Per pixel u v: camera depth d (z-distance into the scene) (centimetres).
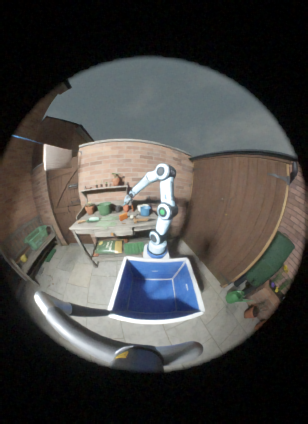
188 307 23.6
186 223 149.9
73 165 66.8
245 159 24.4
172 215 43.5
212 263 78.5
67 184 73.8
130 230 73.9
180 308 30.5
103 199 103.2
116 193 105.8
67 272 55.5
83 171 75.4
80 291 41.2
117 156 83.4
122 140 71.7
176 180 122.9
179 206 146.7
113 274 85.8
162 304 41.5
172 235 170.6
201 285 64.8
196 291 26.3
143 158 94.7
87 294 42.5
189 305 24.2
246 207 38.2
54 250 74.0
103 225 66.4
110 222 73.3
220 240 72.9
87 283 57.6
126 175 99.2
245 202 38.9
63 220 91.5
